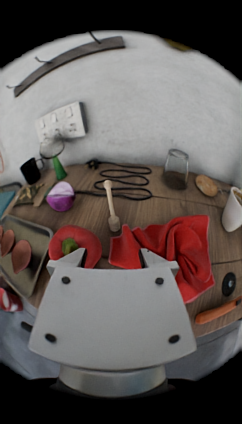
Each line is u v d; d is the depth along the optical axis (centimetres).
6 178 62.4
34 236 26.1
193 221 19.2
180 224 18.4
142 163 40.8
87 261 15.7
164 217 25.6
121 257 19.6
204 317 8.4
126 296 6.1
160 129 28.7
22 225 28.6
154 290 6.3
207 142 24.6
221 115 12.6
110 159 42.5
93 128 33.3
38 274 18.2
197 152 29.7
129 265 17.9
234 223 16.0
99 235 24.8
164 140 31.4
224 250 17.3
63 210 27.6
